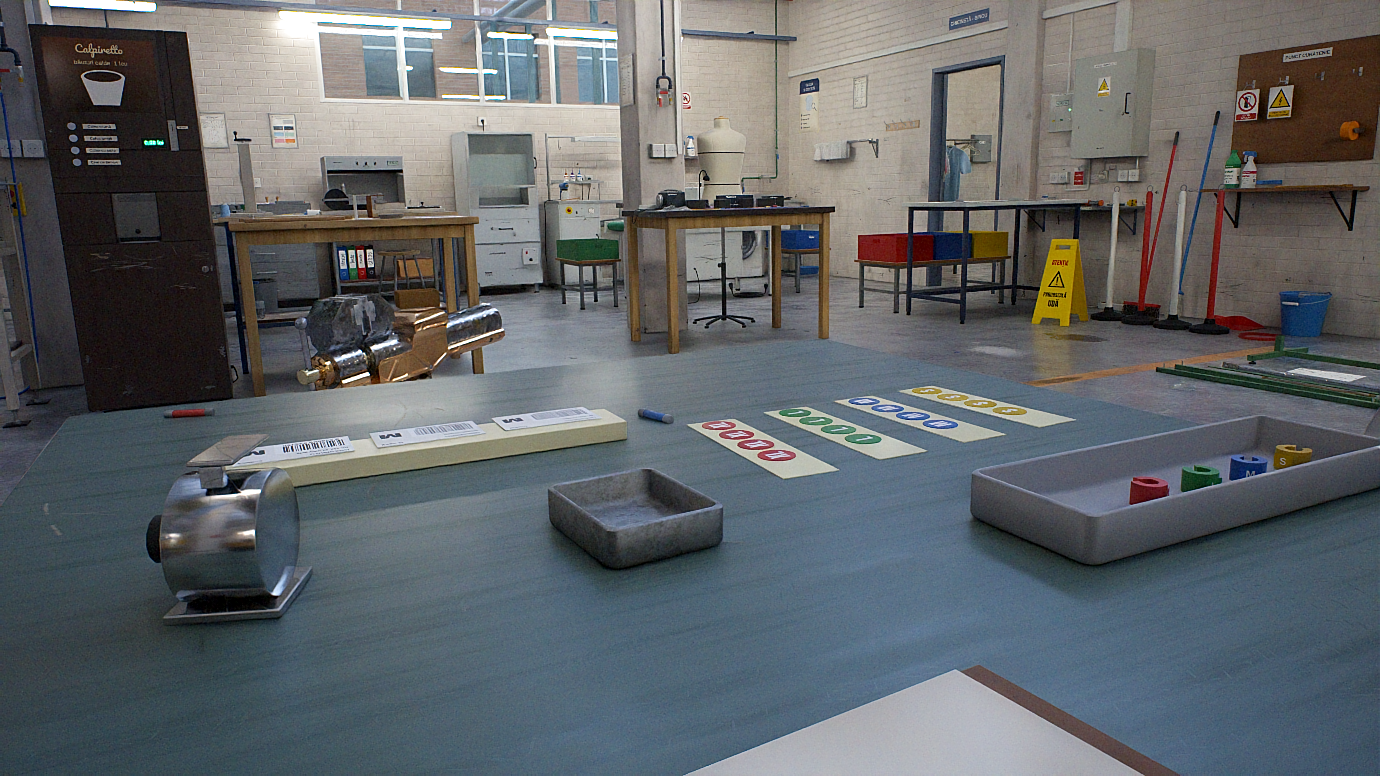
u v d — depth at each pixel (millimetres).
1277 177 6061
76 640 316
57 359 4929
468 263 4947
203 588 323
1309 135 5840
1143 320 6377
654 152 6210
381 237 4740
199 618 325
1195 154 6556
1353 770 232
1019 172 7914
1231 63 6254
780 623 318
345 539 405
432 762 243
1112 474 454
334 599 344
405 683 283
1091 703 264
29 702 277
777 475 484
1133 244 7088
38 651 308
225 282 8240
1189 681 275
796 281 8874
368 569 372
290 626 323
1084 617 317
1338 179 5730
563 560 377
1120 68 6809
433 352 4314
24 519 440
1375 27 5458
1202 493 380
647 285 6402
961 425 578
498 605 336
